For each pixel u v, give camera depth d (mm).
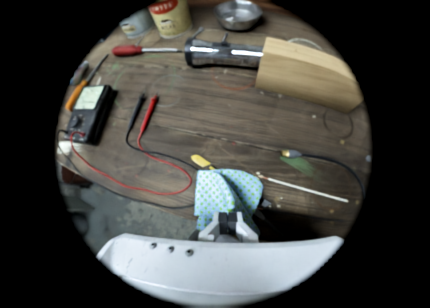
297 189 225
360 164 220
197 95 295
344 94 208
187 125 279
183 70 318
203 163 254
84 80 335
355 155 226
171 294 68
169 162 262
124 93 322
